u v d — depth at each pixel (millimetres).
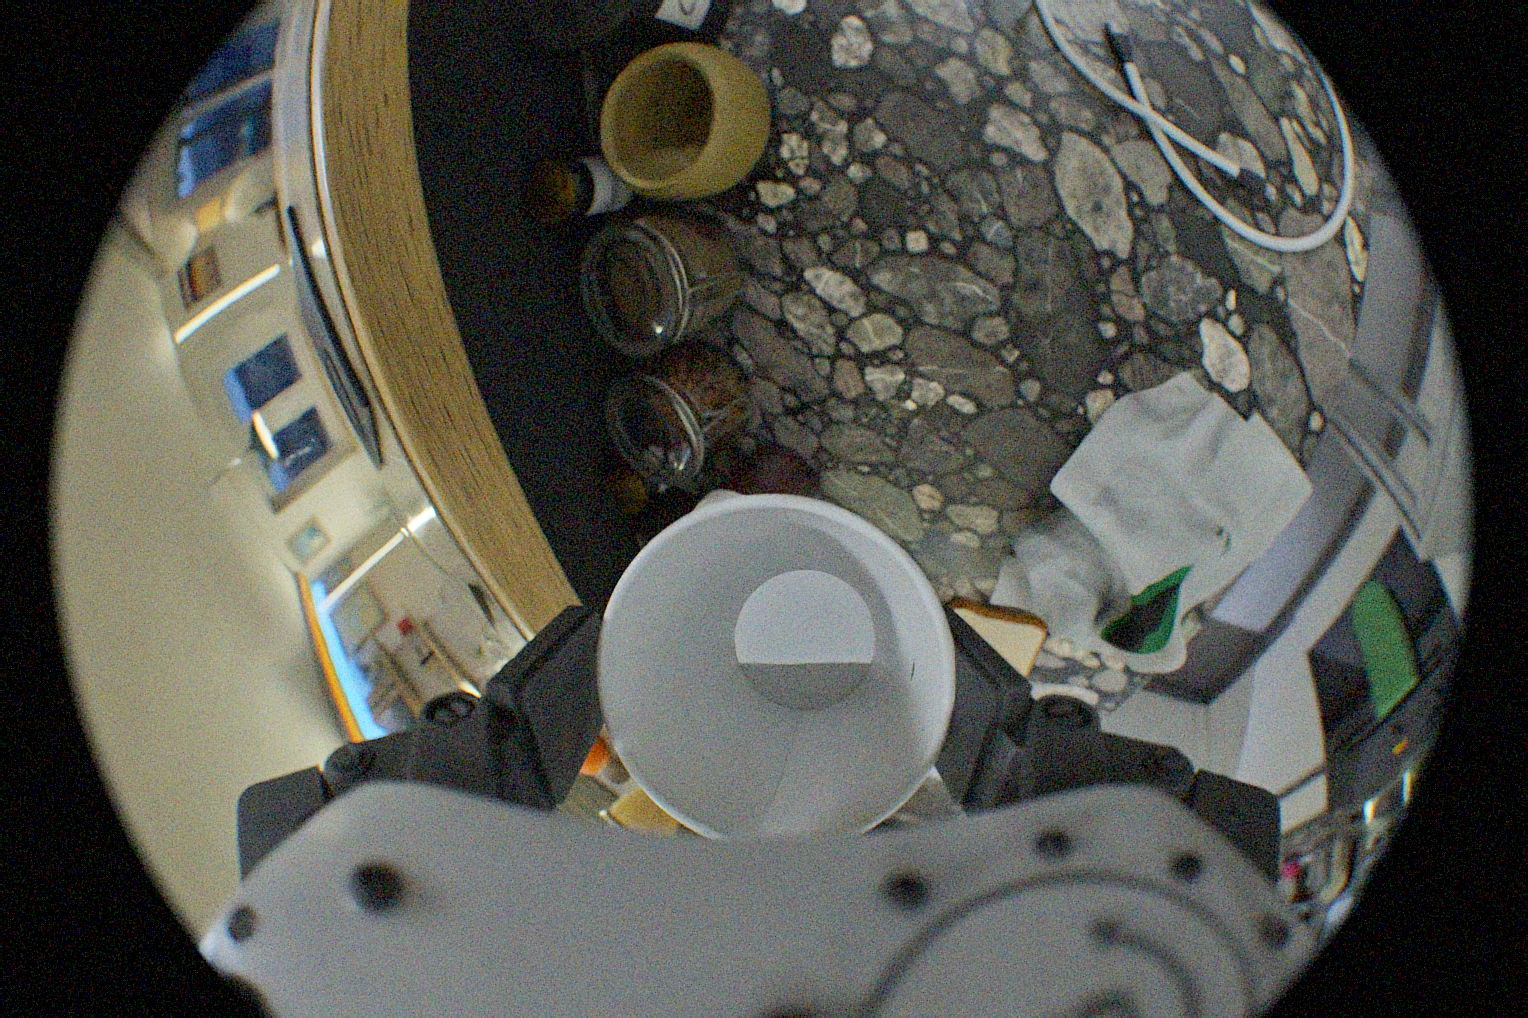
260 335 1719
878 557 90
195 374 1125
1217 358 155
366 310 99
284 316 1894
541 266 294
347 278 88
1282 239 77
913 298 257
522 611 208
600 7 110
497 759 52
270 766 623
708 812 83
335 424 2738
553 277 309
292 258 113
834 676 156
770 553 133
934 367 279
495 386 297
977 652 71
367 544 3149
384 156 76
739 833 77
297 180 71
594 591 472
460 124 172
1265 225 84
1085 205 159
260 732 694
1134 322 182
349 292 92
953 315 250
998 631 377
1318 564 561
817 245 265
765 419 388
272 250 1457
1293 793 322
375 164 75
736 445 427
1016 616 364
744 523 100
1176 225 130
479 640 2312
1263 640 796
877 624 150
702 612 135
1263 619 794
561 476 389
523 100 201
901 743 87
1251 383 144
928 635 83
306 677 1475
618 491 427
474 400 155
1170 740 965
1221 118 62
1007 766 54
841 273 270
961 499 332
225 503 1427
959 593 393
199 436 1209
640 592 97
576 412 383
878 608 136
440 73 131
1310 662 477
